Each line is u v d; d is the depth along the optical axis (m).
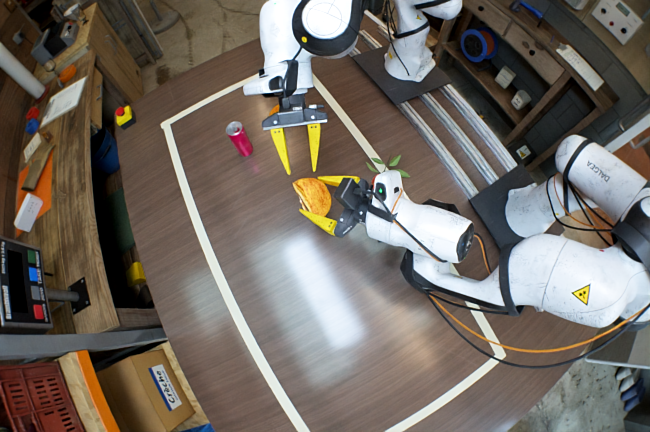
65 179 0.781
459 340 0.675
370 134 0.889
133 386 0.603
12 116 0.807
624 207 0.303
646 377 1.023
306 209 0.596
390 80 0.926
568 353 0.633
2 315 0.308
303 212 0.572
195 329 0.690
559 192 0.539
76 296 0.623
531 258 0.308
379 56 0.971
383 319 0.702
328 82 0.968
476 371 0.642
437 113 0.905
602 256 0.239
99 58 1.190
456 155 0.865
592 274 0.232
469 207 0.804
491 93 1.553
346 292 0.728
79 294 0.637
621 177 0.325
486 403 0.606
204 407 0.614
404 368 0.656
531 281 0.301
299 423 0.607
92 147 1.374
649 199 0.200
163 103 0.960
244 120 0.915
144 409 0.581
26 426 0.273
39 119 0.911
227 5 2.420
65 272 0.664
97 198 1.410
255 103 0.939
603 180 0.365
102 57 1.240
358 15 0.321
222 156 0.868
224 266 0.751
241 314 0.707
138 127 0.925
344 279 0.739
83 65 1.020
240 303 0.717
